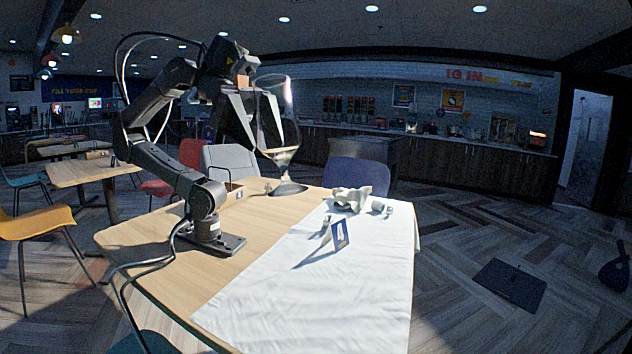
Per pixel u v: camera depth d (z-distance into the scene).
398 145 2.501
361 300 0.360
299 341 0.276
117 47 0.374
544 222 2.209
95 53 3.368
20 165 3.444
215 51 0.391
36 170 3.194
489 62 2.965
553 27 1.587
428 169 3.726
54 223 0.891
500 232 2.037
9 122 3.162
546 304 0.999
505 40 2.315
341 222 0.530
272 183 1.000
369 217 0.700
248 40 3.730
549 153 2.723
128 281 0.333
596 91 2.197
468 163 3.391
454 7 1.899
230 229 0.582
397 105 4.403
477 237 1.964
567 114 2.451
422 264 1.596
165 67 0.407
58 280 0.991
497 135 3.562
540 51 2.261
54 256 1.183
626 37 1.023
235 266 0.435
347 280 0.413
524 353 0.732
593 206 2.483
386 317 0.318
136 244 0.454
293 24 2.984
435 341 0.922
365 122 4.788
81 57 3.415
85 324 0.786
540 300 1.037
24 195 2.040
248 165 1.441
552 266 1.360
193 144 1.922
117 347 0.402
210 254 0.464
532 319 0.920
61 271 1.072
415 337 0.964
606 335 0.632
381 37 3.236
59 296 0.883
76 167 1.047
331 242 0.546
